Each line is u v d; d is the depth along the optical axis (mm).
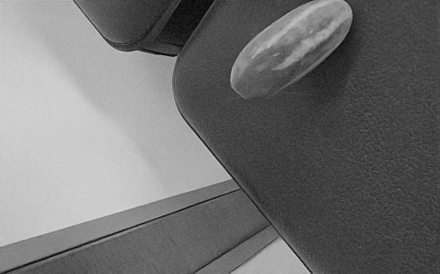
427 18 120
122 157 308
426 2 120
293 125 148
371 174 132
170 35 203
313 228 146
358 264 136
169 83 491
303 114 145
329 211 142
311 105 143
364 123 132
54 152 263
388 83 127
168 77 505
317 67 141
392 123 127
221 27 165
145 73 466
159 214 280
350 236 138
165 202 295
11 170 228
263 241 342
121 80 411
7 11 368
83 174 264
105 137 314
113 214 250
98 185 266
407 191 126
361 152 133
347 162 137
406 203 126
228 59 164
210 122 171
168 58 563
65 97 321
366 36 131
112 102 364
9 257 185
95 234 229
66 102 316
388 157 128
